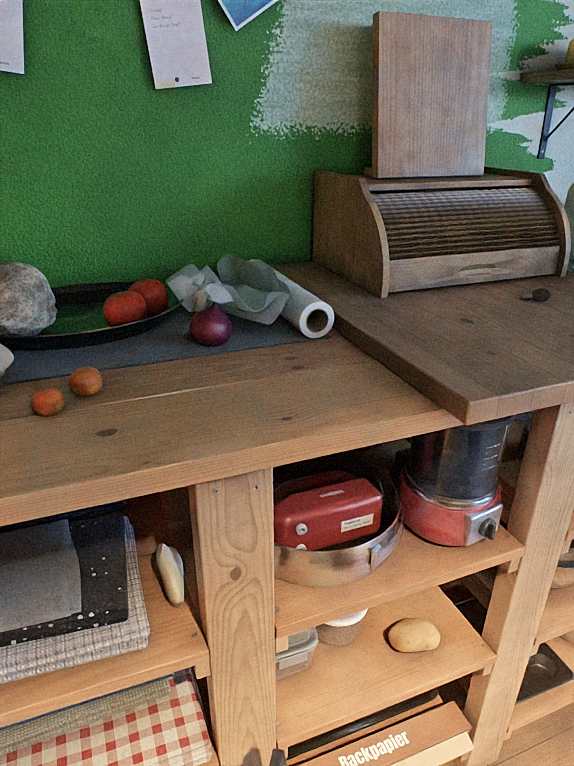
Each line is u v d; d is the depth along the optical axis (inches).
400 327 32.21
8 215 37.52
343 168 45.05
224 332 31.52
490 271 40.62
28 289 30.91
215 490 23.79
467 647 39.50
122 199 39.83
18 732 30.74
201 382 28.19
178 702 34.00
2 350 26.68
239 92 39.77
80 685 25.81
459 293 38.52
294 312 33.37
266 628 28.68
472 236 39.48
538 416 31.80
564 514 34.75
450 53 40.47
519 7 44.88
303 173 43.99
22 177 36.90
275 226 44.94
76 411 25.37
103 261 41.10
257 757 33.26
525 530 34.30
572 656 50.85
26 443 22.86
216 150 40.84
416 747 41.12
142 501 38.41
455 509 33.18
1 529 34.30
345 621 38.00
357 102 43.24
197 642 28.07
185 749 31.32
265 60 39.52
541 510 33.60
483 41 41.14
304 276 42.34
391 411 25.51
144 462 21.67
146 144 38.92
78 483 20.43
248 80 39.66
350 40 41.10
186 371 29.39
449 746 41.84
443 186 40.88
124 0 34.92
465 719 43.09
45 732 31.18
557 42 47.47
